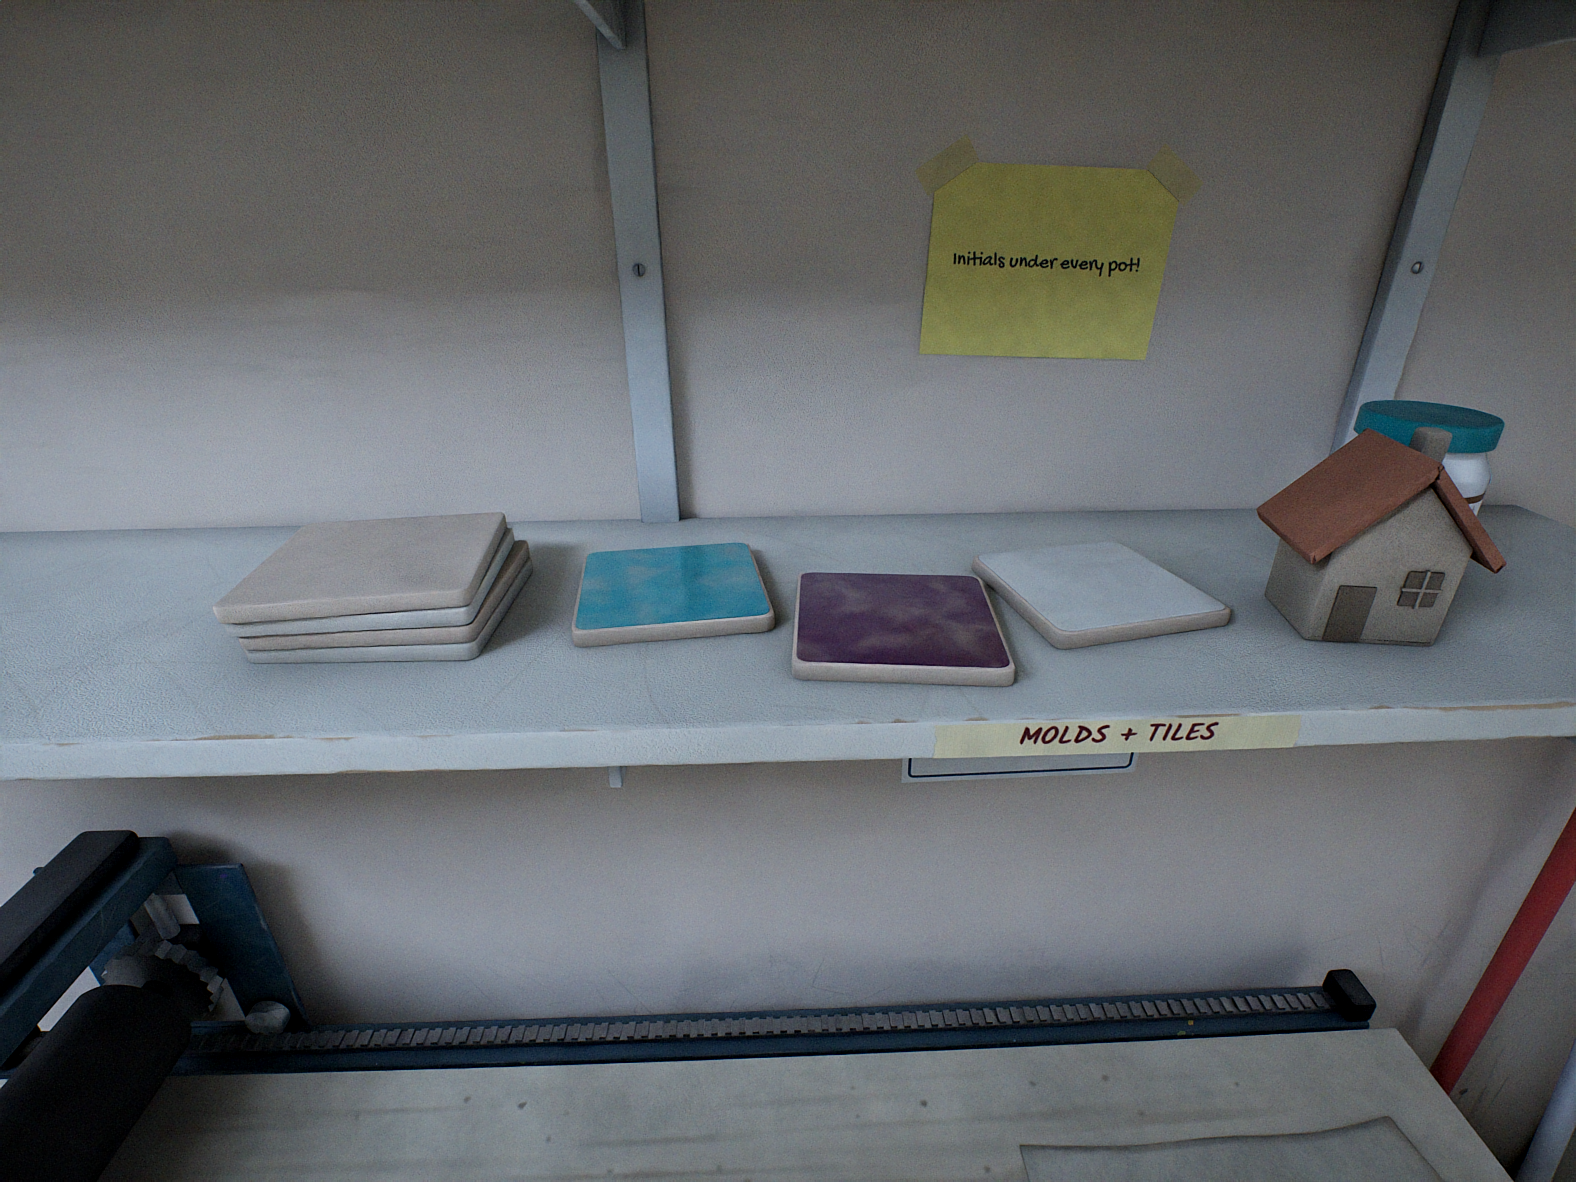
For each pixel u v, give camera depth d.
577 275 0.478
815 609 0.396
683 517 0.550
